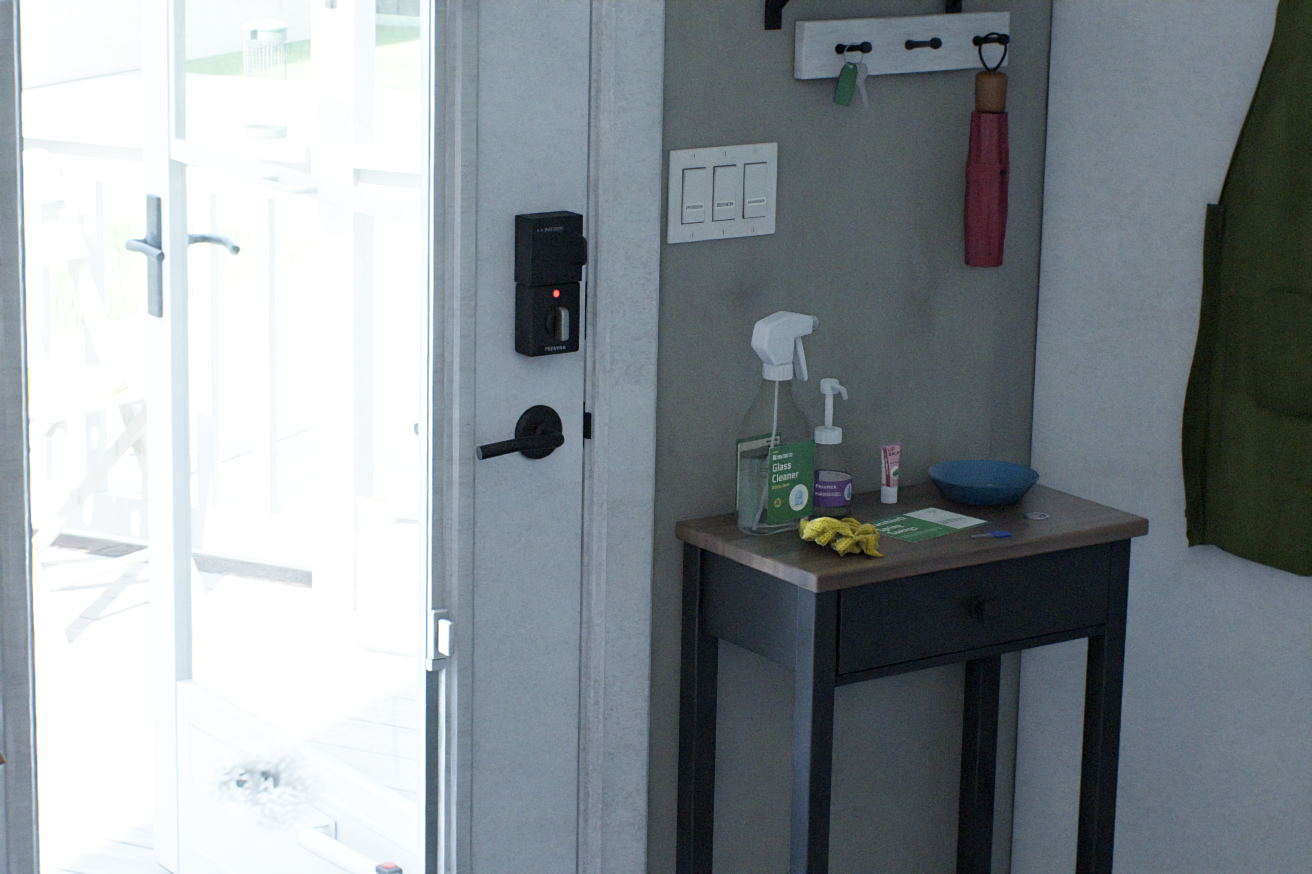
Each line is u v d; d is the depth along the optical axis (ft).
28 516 11.679
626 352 13.001
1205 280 14.135
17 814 11.873
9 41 11.251
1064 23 14.312
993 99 13.569
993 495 13.562
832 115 13.408
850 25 13.272
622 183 12.829
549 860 13.348
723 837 13.852
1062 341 14.609
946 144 13.785
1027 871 15.202
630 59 12.731
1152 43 14.160
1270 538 14.248
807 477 13.149
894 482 13.607
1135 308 14.433
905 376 13.913
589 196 12.806
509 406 12.788
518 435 12.816
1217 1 14.001
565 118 12.666
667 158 12.980
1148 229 14.335
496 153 12.519
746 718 13.792
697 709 13.381
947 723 14.456
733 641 13.138
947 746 14.484
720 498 13.476
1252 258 13.961
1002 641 13.207
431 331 12.530
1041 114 14.378
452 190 12.420
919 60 13.513
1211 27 14.035
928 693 14.355
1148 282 14.384
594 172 12.794
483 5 12.353
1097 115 14.331
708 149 13.064
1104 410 14.590
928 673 14.331
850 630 12.733
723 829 13.843
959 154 13.837
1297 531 14.181
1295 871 14.637
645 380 13.066
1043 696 14.992
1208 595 14.554
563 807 13.334
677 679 13.538
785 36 13.190
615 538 13.158
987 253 13.698
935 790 14.496
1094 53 14.281
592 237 12.851
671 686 13.528
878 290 13.733
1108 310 14.488
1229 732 14.640
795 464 13.088
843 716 14.100
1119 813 14.946
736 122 13.137
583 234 12.823
